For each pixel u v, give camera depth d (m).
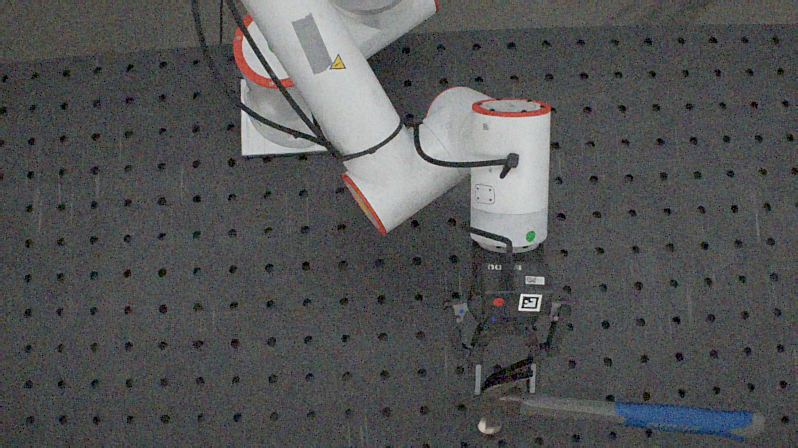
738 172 1.538
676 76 1.568
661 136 1.550
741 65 1.570
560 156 1.547
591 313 1.502
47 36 2.530
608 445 1.465
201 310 1.525
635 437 1.466
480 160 1.096
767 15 2.507
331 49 1.077
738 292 1.503
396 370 1.491
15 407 1.489
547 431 1.471
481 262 1.128
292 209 1.539
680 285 1.507
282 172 1.550
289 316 1.509
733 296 1.502
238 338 1.504
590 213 1.530
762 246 1.515
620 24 2.506
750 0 2.515
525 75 1.572
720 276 1.508
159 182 1.551
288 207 1.540
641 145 1.548
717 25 1.584
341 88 1.095
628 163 1.543
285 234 1.532
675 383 1.480
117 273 1.525
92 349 1.512
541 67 1.574
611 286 1.509
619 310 1.502
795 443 1.458
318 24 1.063
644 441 1.465
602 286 1.521
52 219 1.543
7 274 1.528
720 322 1.495
